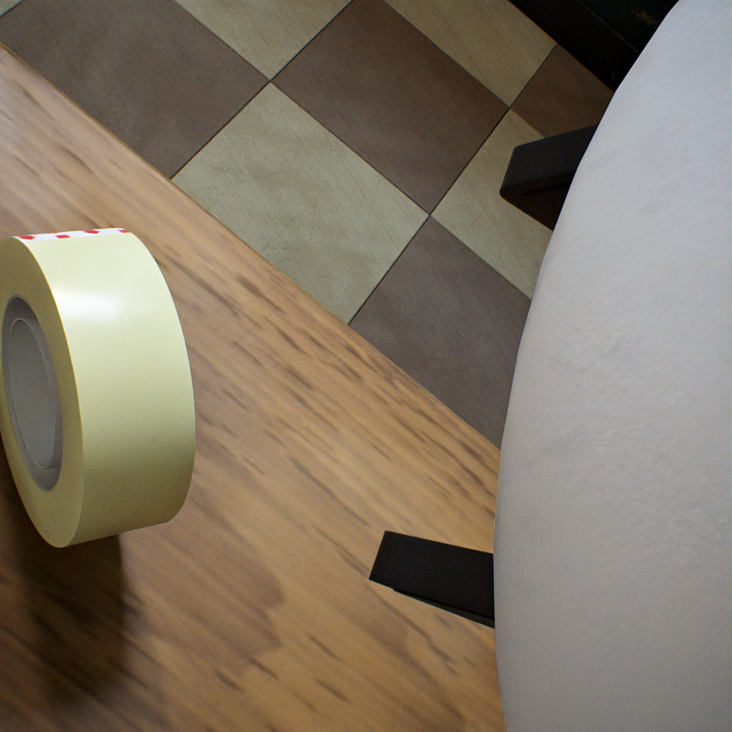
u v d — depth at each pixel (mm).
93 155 251
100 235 188
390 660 231
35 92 251
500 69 1808
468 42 1800
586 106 1867
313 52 1635
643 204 52
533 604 53
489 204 1666
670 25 61
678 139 52
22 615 202
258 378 245
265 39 1602
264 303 254
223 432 236
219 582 222
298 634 224
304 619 226
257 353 248
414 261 1552
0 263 195
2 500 209
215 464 232
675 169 51
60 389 175
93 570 211
